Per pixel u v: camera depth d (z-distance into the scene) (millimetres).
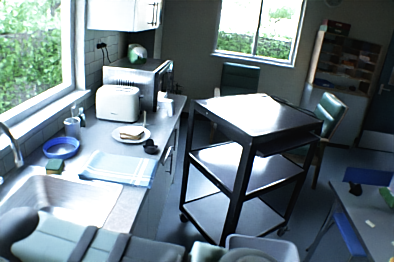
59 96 1481
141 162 1212
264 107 1721
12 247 266
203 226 1849
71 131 1289
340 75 3377
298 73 3729
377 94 3484
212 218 1935
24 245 268
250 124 1420
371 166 3351
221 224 1885
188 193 2489
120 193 998
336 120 2452
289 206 1952
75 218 1057
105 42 1841
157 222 1785
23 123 1133
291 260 1327
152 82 1692
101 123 1560
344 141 3702
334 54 3291
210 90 3983
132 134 1390
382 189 1432
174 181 2640
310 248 1750
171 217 2165
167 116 1772
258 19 3548
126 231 828
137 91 1588
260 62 3697
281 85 3833
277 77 3791
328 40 3271
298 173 1722
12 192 895
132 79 1697
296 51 3609
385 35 3327
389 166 3403
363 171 1623
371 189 1513
